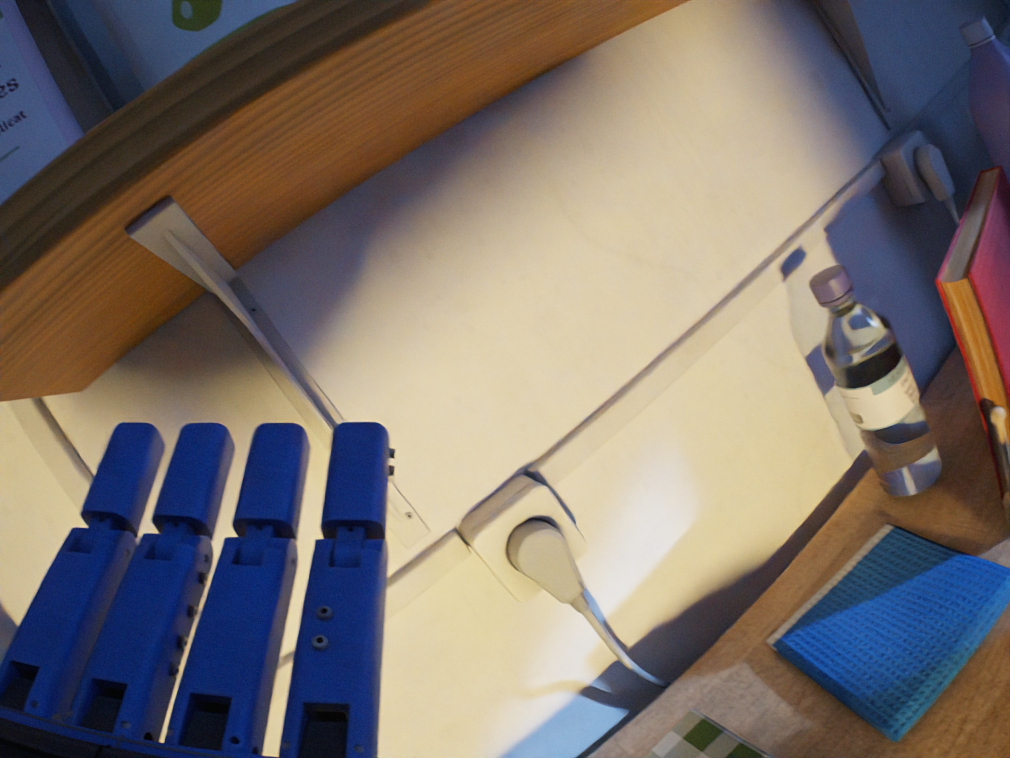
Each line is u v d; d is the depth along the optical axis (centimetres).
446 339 43.9
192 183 21.1
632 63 47.9
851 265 54.7
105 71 36.3
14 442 35.6
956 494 40.3
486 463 44.7
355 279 42.1
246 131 20.3
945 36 62.6
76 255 18.7
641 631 48.3
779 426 51.9
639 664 48.4
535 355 45.6
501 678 45.1
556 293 46.0
